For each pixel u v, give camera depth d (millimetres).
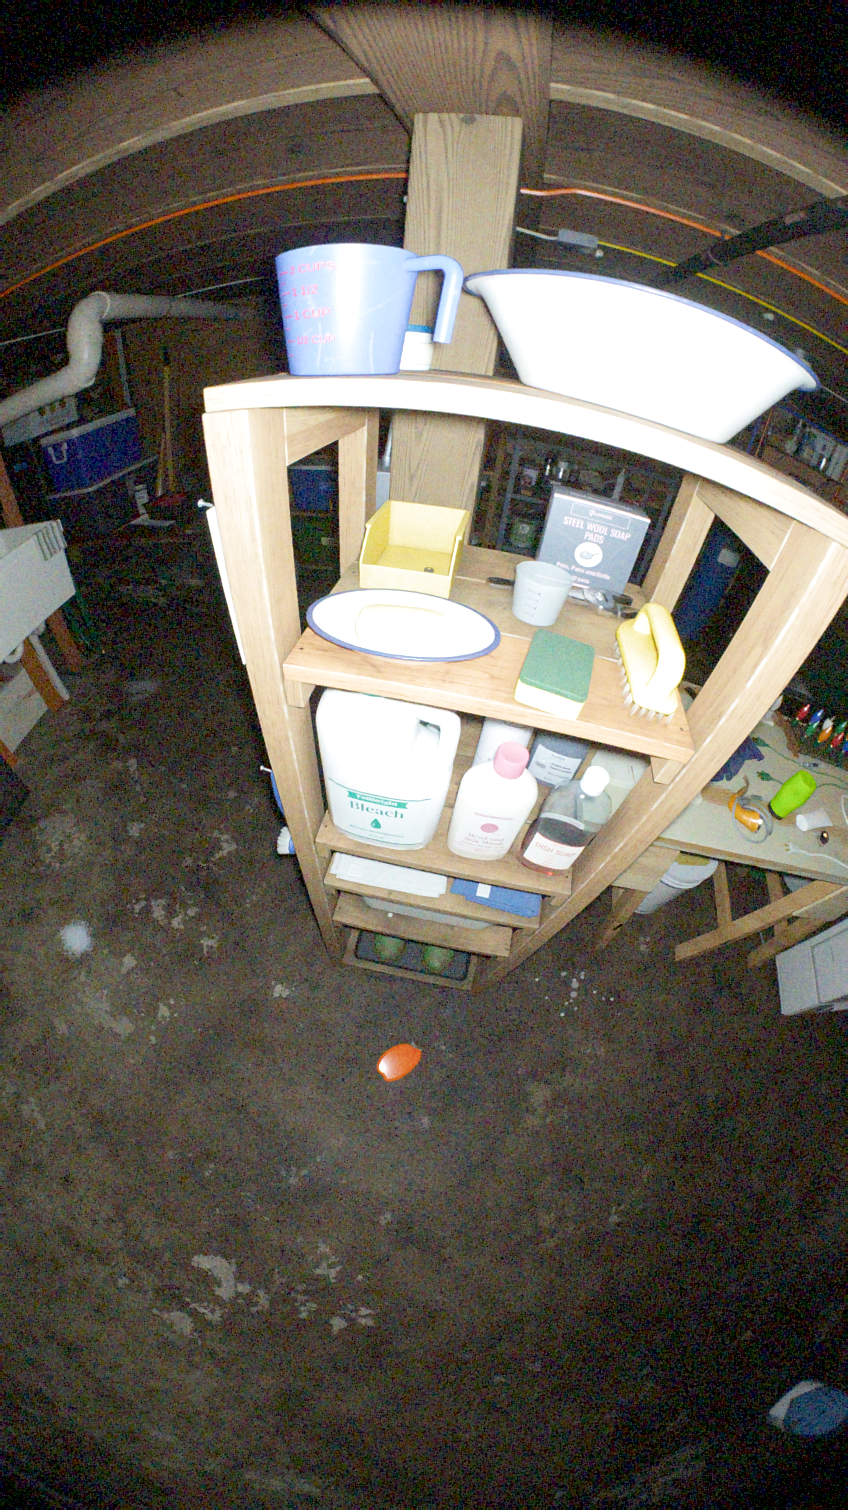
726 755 389
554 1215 987
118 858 1665
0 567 1081
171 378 1989
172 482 2527
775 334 648
